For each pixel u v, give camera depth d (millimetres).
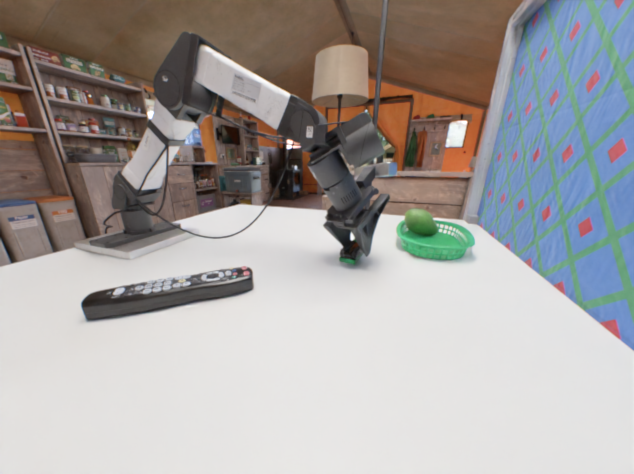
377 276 420
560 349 255
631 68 297
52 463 160
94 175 2399
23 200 2072
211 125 4510
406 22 2997
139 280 409
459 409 194
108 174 2513
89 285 393
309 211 981
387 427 181
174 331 285
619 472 154
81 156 2329
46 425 183
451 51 3315
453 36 2954
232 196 4461
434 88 4996
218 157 4638
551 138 439
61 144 2321
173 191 3262
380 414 190
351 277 416
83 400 202
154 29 2547
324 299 350
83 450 167
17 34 2172
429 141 5442
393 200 1889
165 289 323
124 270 447
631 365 235
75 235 2401
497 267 453
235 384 216
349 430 179
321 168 386
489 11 2305
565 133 403
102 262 484
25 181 2318
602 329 285
